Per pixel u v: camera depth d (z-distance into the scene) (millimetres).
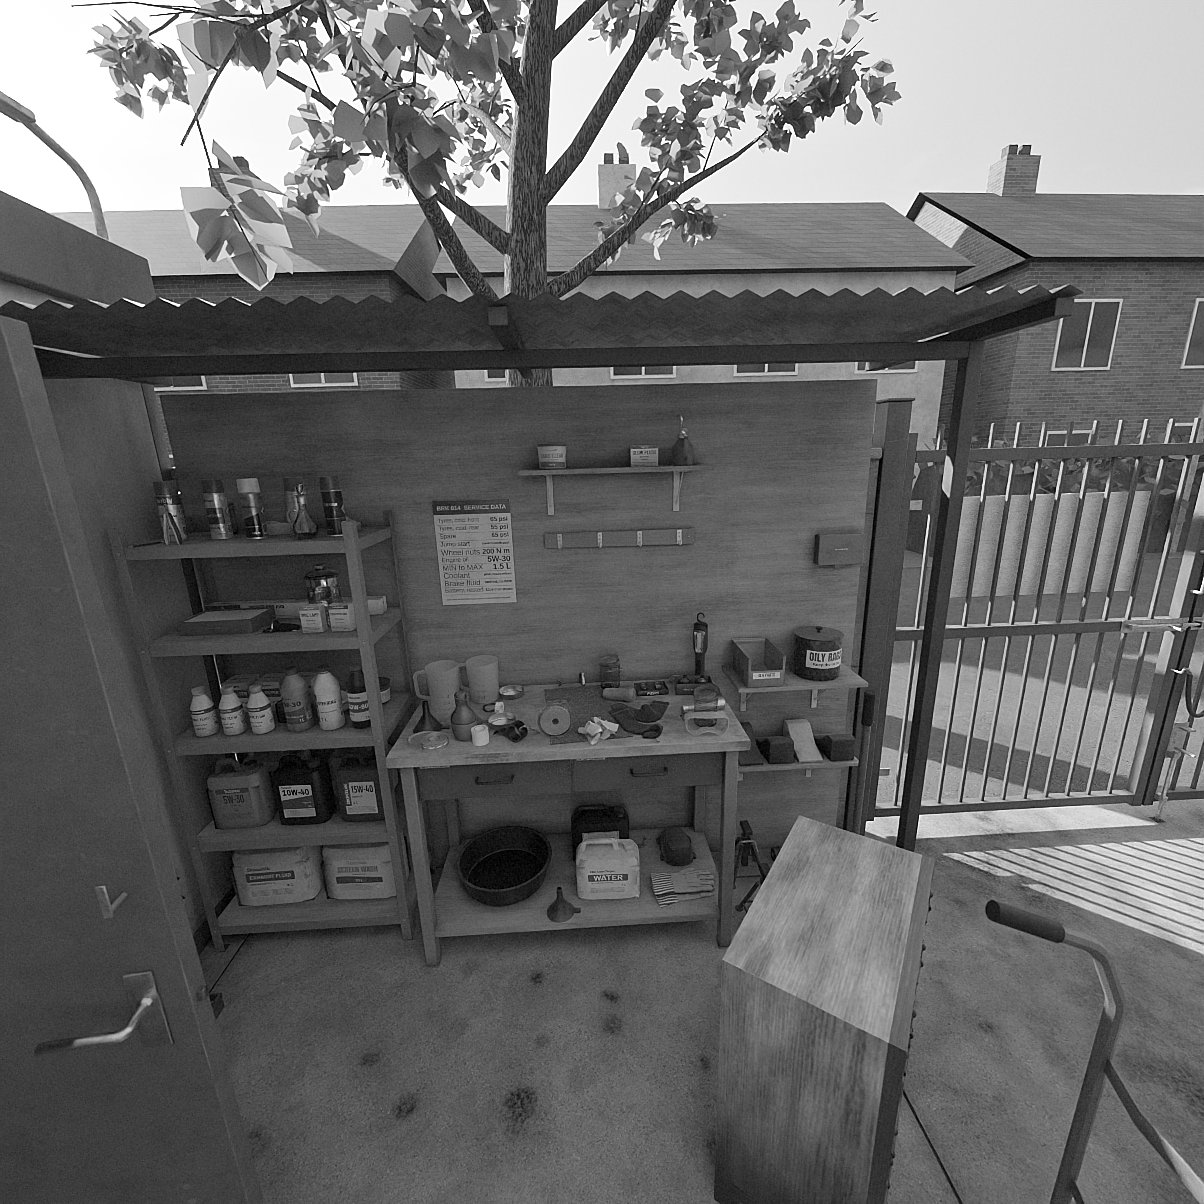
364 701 2016
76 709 760
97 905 835
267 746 1973
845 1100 1127
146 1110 939
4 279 1517
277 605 2135
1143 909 2266
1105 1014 895
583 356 1535
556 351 1528
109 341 1543
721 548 2281
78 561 730
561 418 2119
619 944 2171
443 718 2103
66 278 1659
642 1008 1917
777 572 2320
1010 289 1268
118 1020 889
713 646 2390
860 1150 1134
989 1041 1780
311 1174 1494
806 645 2213
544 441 2137
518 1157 1518
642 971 2055
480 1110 1630
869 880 1436
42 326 1346
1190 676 2591
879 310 1426
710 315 1410
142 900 844
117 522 1870
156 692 1899
